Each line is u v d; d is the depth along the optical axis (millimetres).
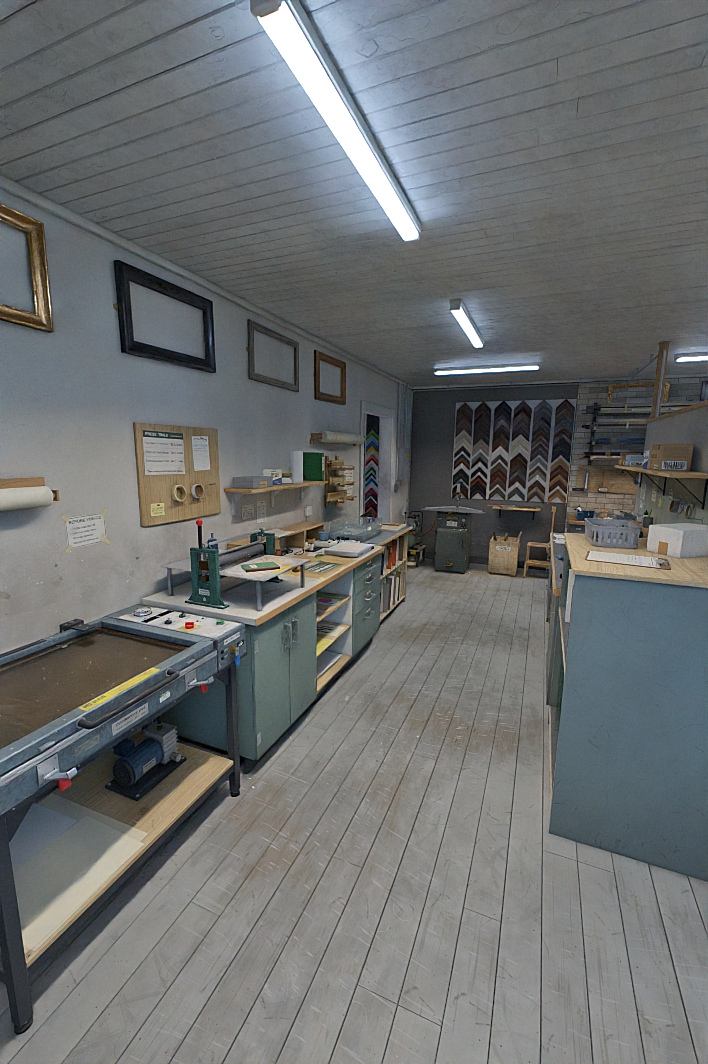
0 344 1796
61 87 1306
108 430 2268
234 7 1065
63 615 2129
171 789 2047
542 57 1188
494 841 2039
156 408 2534
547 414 6426
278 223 2072
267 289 2918
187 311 2688
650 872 1900
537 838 2058
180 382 2682
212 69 1237
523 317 3450
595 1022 1393
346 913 1713
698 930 1667
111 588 2358
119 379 2303
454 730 2852
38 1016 1392
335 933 1642
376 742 2726
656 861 1922
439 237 2189
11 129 1478
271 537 2836
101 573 2297
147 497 2504
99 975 1502
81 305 2088
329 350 4421
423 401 7103
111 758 2248
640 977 1515
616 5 1049
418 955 1573
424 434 7180
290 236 2192
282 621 2525
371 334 4001
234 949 1585
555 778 2033
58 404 2027
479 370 5378
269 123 1439
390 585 4746
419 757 2595
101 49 1180
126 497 2399
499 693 3299
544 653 3969
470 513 6561
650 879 1865
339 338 4157
